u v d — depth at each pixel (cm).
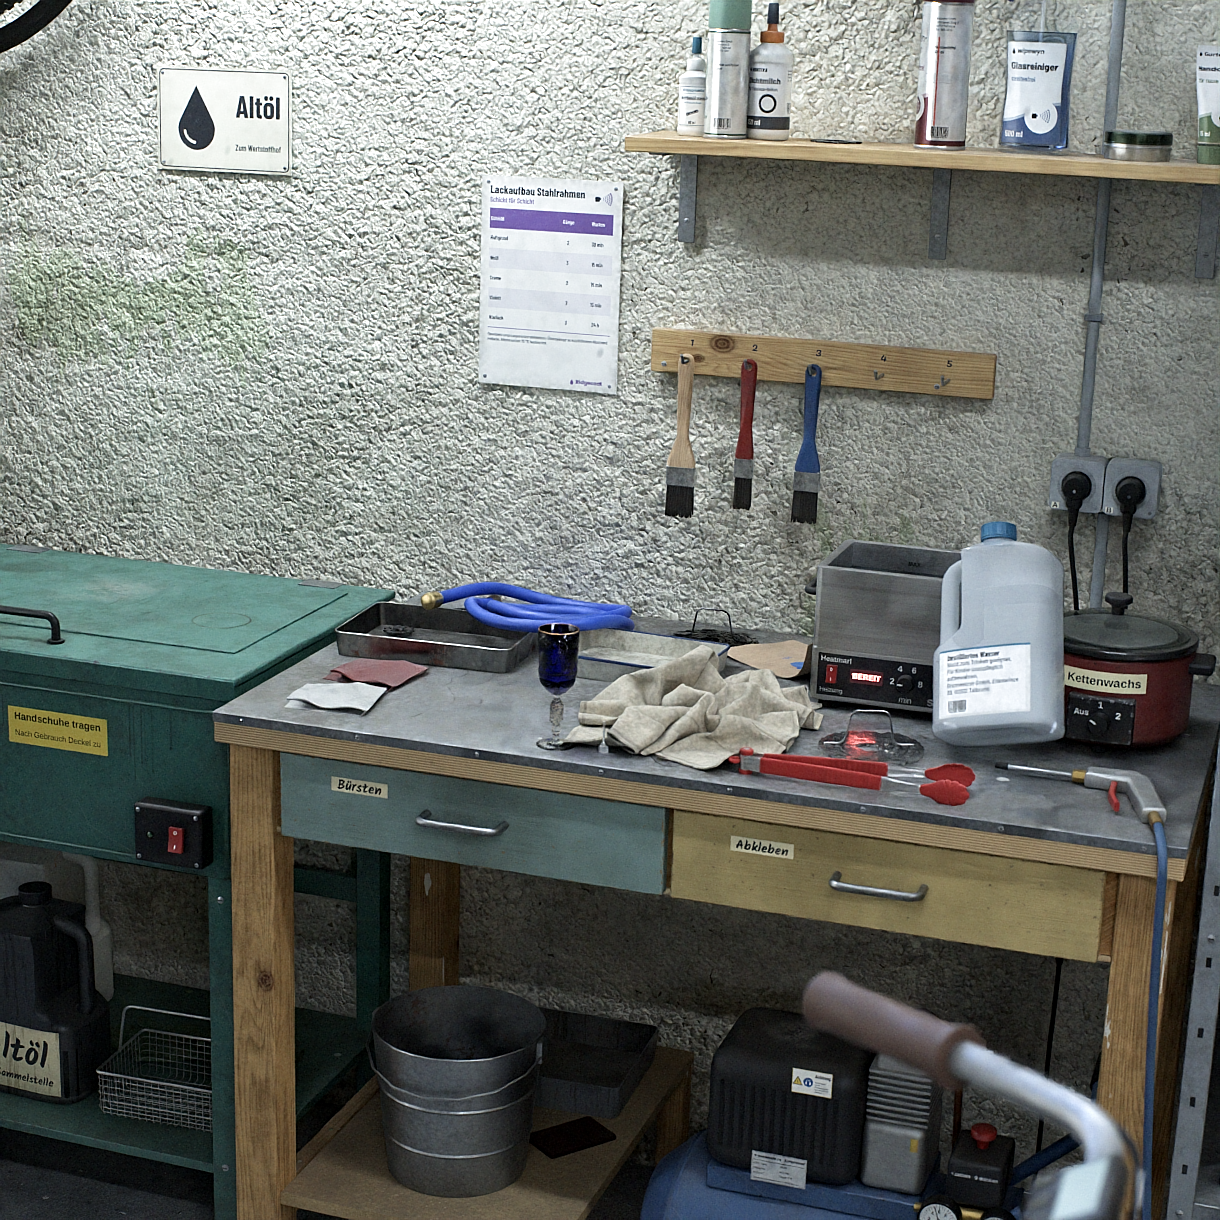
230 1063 299.8
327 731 272.3
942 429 307.0
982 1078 129.1
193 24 328.2
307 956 360.2
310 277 331.7
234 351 338.8
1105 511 297.3
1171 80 286.2
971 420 305.1
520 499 329.4
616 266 315.7
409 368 330.1
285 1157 295.3
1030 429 302.8
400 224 325.2
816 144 288.4
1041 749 272.8
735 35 289.0
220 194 333.3
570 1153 307.3
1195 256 290.6
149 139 334.8
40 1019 316.7
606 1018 338.0
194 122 331.3
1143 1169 249.4
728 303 312.1
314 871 345.1
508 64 314.2
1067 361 299.1
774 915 332.1
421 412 331.3
